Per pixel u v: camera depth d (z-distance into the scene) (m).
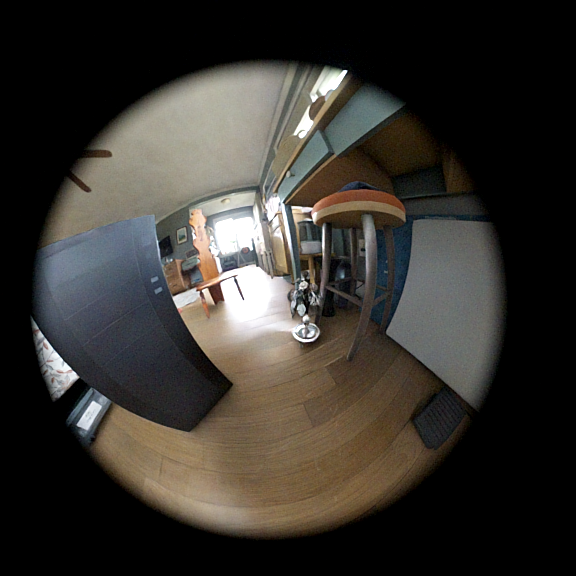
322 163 0.115
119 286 0.052
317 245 0.683
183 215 1.815
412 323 0.159
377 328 0.334
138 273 0.079
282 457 0.065
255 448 0.090
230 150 0.577
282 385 0.264
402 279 0.228
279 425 0.148
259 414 0.185
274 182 1.171
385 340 0.261
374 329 0.337
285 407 0.196
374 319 0.377
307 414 0.163
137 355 0.070
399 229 0.186
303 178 0.203
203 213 2.721
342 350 0.320
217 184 1.472
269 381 0.284
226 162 0.847
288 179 0.265
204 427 0.125
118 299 0.051
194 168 0.685
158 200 0.898
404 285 0.206
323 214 0.202
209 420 0.150
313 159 0.115
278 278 1.398
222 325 0.629
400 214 0.070
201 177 1.010
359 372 0.216
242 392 0.254
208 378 0.196
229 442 0.099
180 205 1.595
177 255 2.238
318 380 0.250
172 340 0.136
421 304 0.128
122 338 0.052
